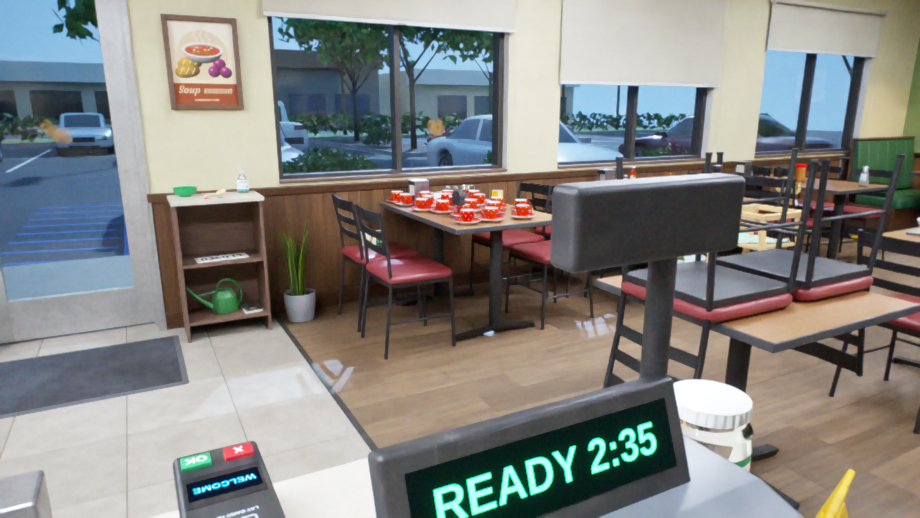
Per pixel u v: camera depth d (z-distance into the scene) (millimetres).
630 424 436
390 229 4521
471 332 3758
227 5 3700
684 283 2007
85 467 2413
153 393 3045
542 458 401
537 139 4962
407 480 358
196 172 3822
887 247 2679
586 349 3602
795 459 2465
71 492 2255
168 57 3595
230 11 3715
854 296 2125
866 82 6888
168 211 3792
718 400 688
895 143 7117
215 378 3216
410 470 361
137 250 3908
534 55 4778
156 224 3776
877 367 3347
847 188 5078
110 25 3581
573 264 413
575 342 3712
